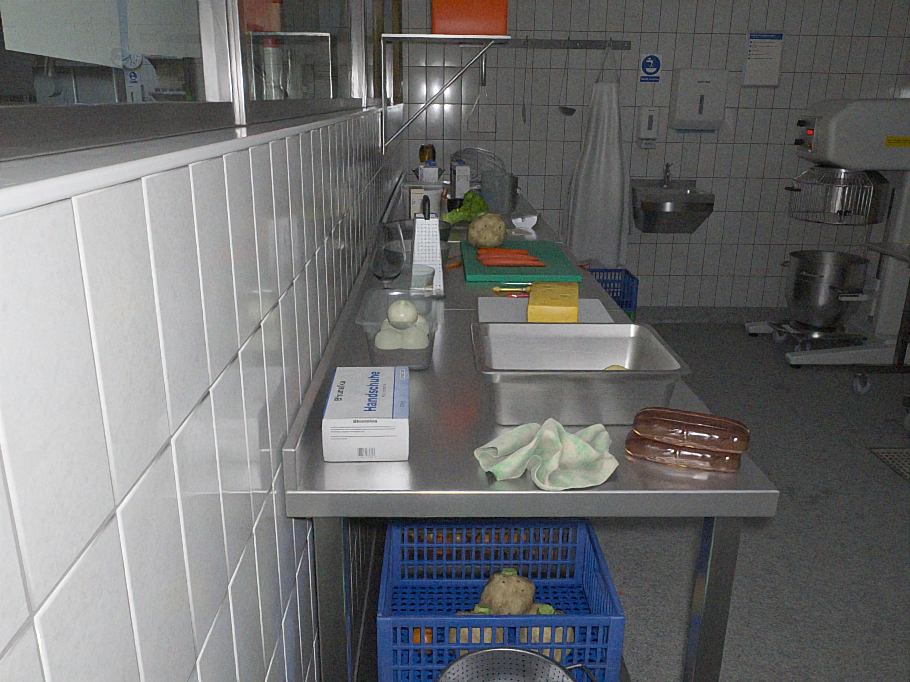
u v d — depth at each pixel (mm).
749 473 1047
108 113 618
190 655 620
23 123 490
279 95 2016
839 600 2227
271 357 923
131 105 665
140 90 10580
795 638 2067
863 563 2408
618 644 1545
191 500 621
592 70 4481
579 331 1377
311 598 1236
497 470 1014
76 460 421
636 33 4424
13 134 479
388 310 1483
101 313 452
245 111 1032
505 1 2685
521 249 2461
